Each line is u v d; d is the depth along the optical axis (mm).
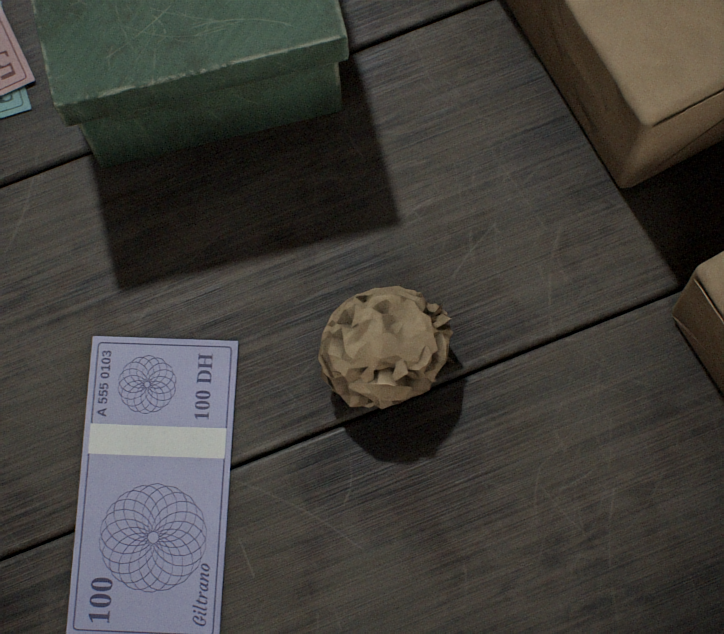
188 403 746
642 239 760
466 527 728
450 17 793
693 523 724
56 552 732
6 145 784
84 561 729
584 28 698
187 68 693
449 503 731
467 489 732
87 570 728
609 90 705
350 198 770
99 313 760
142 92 697
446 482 733
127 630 720
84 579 727
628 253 758
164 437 743
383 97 783
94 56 696
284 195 772
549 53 763
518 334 750
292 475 737
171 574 726
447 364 747
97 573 727
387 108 782
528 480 732
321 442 740
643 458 733
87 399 748
